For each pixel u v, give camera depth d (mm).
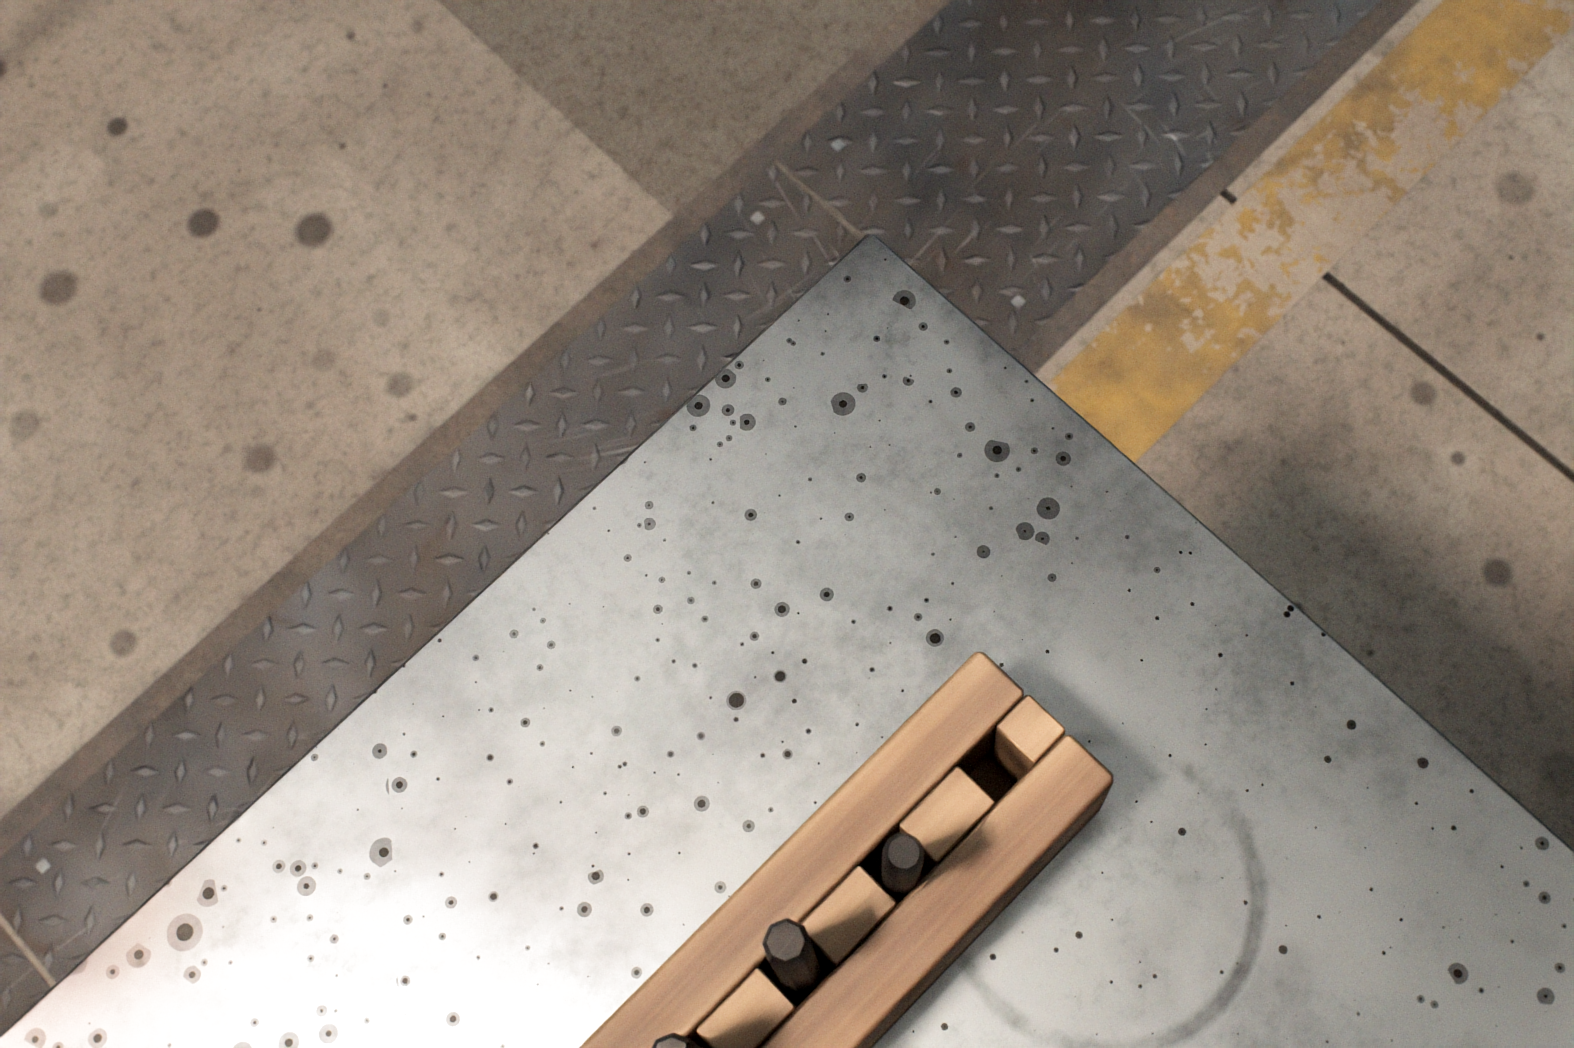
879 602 674
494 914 646
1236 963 626
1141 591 669
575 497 1606
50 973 1501
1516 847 633
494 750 664
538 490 1610
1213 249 1647
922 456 691
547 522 1600
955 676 613
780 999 582
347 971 642
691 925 641
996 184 1679
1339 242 1642
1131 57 1713
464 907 647
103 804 1543
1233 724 652
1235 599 666
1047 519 680
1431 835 636
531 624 679
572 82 1741
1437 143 1668
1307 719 651
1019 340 1629
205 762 1549
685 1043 523
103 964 648
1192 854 638
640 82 1736
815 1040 577
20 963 1505
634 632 675
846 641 670
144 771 1550
